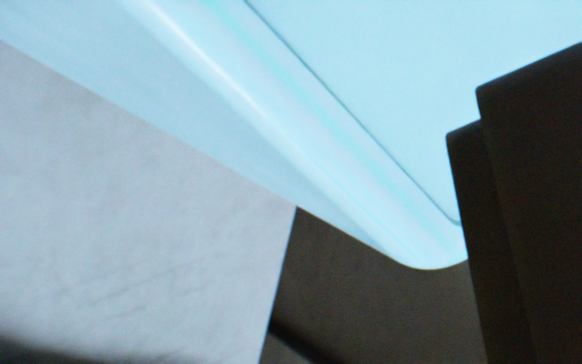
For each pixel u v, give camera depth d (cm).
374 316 51.2
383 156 13.4
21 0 13.6
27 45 17.5
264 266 28.2
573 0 15.3
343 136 12.7
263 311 28.8
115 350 25.6
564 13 15.2
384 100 13.2
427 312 49.6
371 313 51.3
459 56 13.9
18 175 22.0
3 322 23.0
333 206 13.9
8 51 20.9
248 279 27.9
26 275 23.0
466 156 5.2
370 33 12.6
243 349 28.7
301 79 11.9
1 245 22.3
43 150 22.2
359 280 51.5
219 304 27.5
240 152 14.4
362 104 12.9
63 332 24.3
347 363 52.3
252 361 29.2
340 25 12.2
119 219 24.3
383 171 13.5
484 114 5.2
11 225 22.3
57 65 17.5
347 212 13.8
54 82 21.9
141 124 23.8
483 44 14.2
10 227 22.3
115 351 25.6
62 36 14.3
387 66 13.0
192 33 10.7
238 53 11.2
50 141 22.3
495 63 14.5
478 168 5.2
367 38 12.6
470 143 5.3
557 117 5.0
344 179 13.1
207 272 26.8
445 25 13.5
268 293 28.7
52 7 12.7
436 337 49.4
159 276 25.7
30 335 23.6
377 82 13.0
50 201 22.8
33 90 21.6
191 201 25.6
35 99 21.7
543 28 15.0
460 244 15.3
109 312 25.0
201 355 27.7
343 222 14.7
